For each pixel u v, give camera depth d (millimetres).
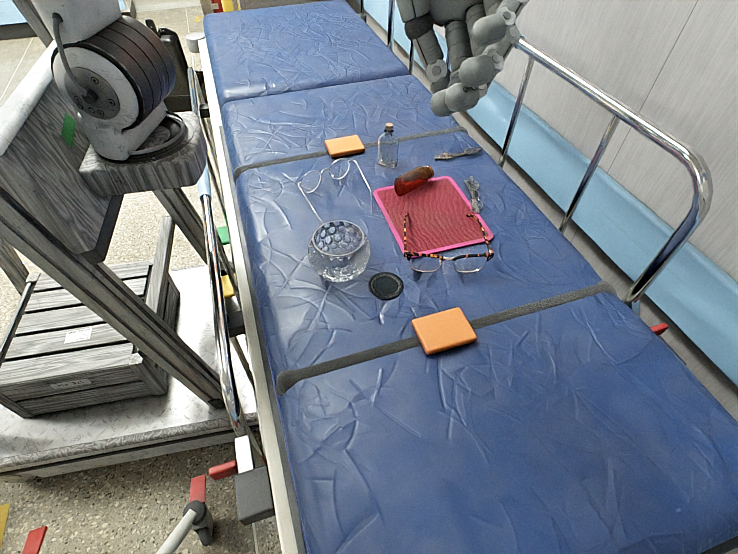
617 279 927
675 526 450
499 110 1155
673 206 762
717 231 698
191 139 660
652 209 804
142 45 563
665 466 490
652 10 714
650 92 752
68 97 559
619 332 612
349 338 609
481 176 866
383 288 666
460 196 816
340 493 471
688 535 448
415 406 538
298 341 605
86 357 944
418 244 729
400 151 930
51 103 586
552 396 546
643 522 452
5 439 978
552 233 753
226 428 1024
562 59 929
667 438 511
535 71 1019
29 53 2905
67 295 1063
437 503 464
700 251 734
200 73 2421
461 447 504
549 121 1014
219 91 1143
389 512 459
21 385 913
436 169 883
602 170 886
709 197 573
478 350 595
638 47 754
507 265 701
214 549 979
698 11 647
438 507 462
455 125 1010
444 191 827
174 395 1050
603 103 690
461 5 303
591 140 905
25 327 998
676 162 737
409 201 807
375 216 783
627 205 828
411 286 671
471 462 493
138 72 547
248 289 783
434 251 717
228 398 604
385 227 763
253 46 1326
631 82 783
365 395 550
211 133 1541
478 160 904
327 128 995
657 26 713
